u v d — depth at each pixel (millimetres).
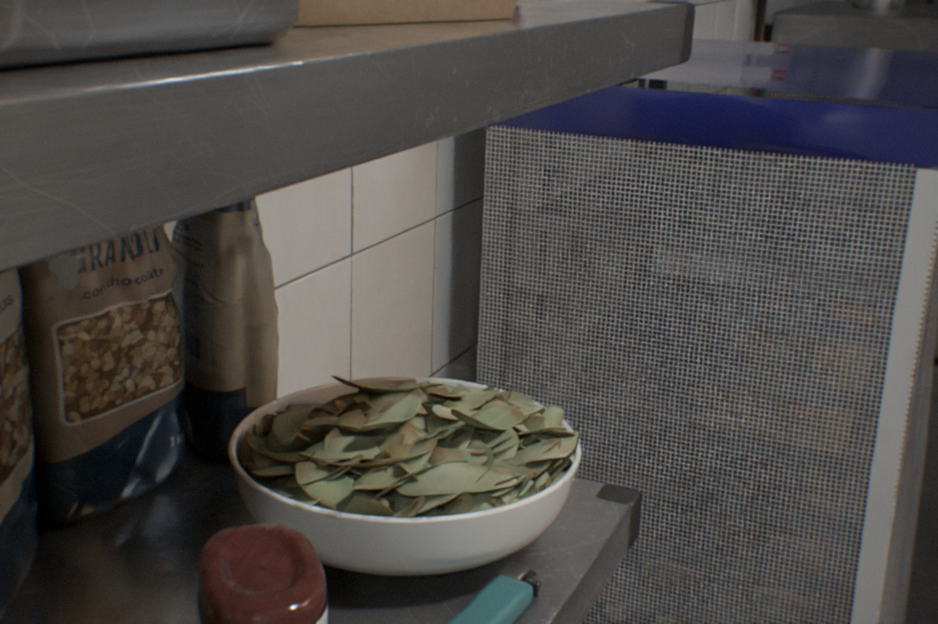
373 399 754
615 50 592
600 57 571
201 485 781
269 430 747
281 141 323
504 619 622
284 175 327
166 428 771
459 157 1426
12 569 630
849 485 1790
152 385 752
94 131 256
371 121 368
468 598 660
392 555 623
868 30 2918
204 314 786
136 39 297
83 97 252
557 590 672
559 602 660
